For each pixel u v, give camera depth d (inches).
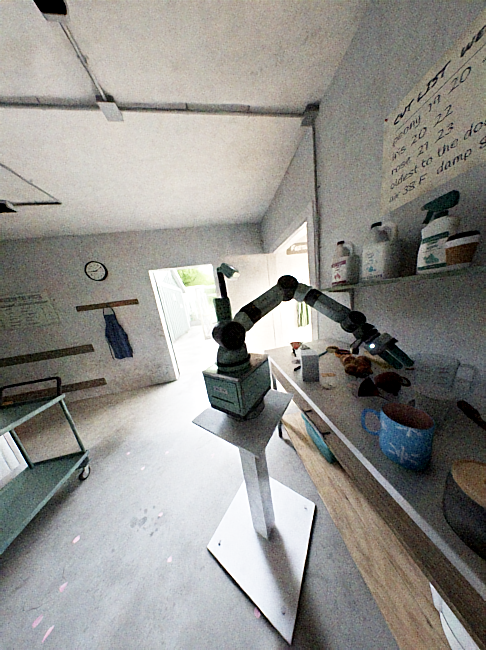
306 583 28.99
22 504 41.74
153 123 44.02
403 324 33.81
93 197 67.14
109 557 35.61
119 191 65.94
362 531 29.11
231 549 33.91
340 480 37.24
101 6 26.60
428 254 23.73
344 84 37.28
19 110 37.64
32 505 41.16
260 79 38.25
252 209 93.17
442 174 24.67
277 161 62.32
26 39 28.62
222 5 28.05
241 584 29.55
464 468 11.00
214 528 37.82
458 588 11.32
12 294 92.94
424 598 22.29
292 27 31.43
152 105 40.18
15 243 89.41
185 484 48.19
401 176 29.69
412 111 26.78
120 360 111.34
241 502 41.57
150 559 34.46
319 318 62.71
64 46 29.89
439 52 23.06
